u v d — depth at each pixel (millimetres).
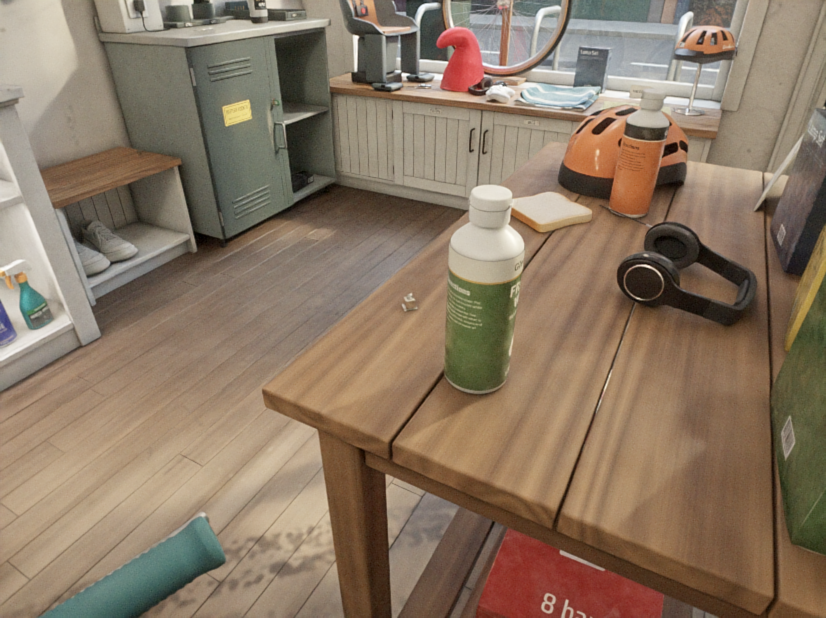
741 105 2281
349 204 2836
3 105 1383
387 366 558
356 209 2780
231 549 1166
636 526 398
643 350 581
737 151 2371
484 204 427
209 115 2080
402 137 2676
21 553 1151
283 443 1428
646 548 385
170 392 1596
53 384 1624
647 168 832
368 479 616
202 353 1757
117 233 2333
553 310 648
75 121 2112
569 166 982
